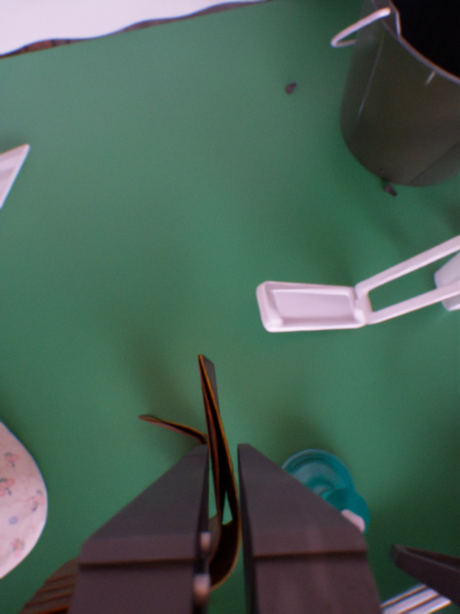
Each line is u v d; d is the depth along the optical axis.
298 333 0.563
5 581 0.462
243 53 0.692
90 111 0.641
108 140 0.629
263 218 0.608
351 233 0.610
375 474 0.518
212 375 0.204
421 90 0.445
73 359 0.534
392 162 0.586
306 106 0.669
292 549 0.088
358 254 0.602
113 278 0.568
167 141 0.635
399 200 0.631
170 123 0.644
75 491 0.492
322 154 0.646
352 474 0.516
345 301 0.549
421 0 0.592
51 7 0.627
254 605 0.096
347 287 0.562
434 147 0.519
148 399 0.526
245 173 0.628
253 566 0.090
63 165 0.612
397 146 0.549
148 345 0.545
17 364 0.528
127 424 0.516
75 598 0.082
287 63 0.692
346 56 0.704
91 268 0.570
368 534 0.498
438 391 0.553
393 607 0.461
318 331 0.565
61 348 0.537
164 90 0.661
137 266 0.575
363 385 0.549
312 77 0.687
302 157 0.642
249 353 0.551
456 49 0.642
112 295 0.561
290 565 0.087
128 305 0.559
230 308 0.567
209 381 0.170
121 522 0.098
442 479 0.522
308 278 0.586
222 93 0.666
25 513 0.461
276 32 0.709
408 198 0.633
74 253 0.575
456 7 0.598
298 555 0.088
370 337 0.568
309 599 0.082
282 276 0.585
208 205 0.609
